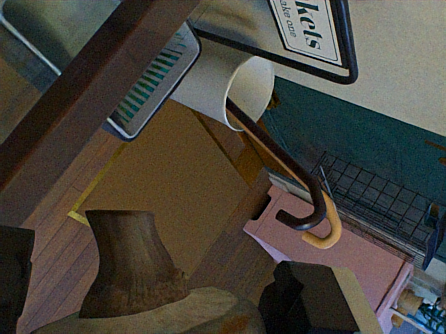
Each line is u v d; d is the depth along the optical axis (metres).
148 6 0.253
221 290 0.090
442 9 0.749
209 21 1.318
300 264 0.084
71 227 1.510
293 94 1.395
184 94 1.172
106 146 1.476
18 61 1.085
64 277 1.586
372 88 1.089
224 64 1.083
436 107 0.995
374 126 1.249
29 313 1.529
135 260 0.076
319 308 0.076
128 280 0.075
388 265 2.136
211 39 1.078
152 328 0.069
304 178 0.912
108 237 0.077
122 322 0.070
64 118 0.239
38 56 0.786
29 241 0.068
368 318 0.077
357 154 1.521
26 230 0.071
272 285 0.090
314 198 0.878
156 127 1.615
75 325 0.073
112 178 1.553
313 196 0.882
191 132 1.782
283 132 1.786
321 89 1.254
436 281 2.251
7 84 1.134
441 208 1.447
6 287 0.060
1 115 1.156
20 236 0.068
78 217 1.508
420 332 2.886
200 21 1.355
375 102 1.136
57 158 0.247
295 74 1.272
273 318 0.086
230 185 2.194
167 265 0.079
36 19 0.959
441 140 1.091
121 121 1.066
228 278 2.645
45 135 0.236
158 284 0.077
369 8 0.855
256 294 3.111
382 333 0.075
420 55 0.881
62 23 1.008
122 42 0.248
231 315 0.073
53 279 1.548
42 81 1.155
